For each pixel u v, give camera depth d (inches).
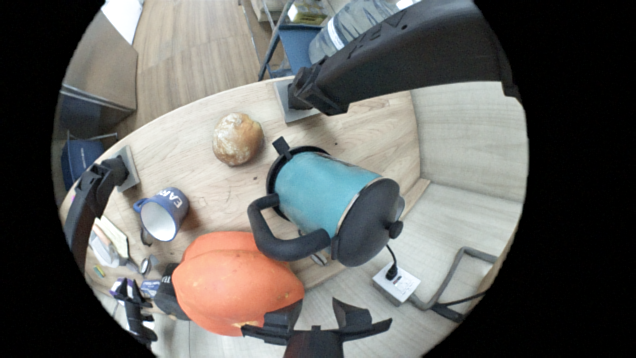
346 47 4.55
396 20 2.04
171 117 9.32
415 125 20.55
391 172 18.27
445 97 13.29
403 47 2.19
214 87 40.37
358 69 3.97
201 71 38.11
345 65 4.24
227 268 5.48
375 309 6.82
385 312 5.92
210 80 39.62
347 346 3.87
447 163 16.03
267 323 3.61
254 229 6.26
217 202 11.16
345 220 4.85
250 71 43.62
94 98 9.16
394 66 2.96
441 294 3.46
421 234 12.32
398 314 4.89
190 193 10.33
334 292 10.80
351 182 5.91
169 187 9.32
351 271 12.80
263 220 7.03
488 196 6.57
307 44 22.37
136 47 24.78
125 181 7.30
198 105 10.06
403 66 2.74
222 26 37.66
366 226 4.91
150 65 30.12
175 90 35.78
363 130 15.62
